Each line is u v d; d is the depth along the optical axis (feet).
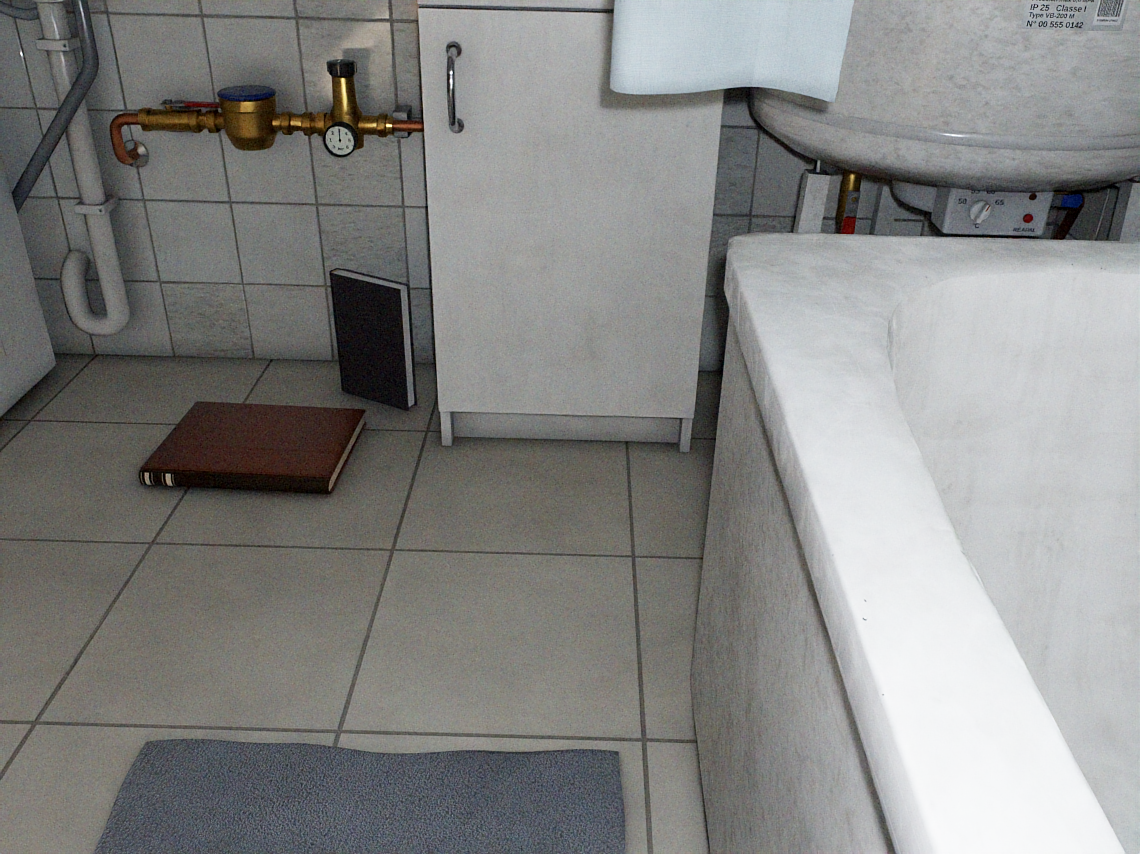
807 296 2.297
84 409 5.551
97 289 5.934
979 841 1.012
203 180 5.598
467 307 4.830
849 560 1.420
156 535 4.542
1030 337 2.583
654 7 2.409
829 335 2.106
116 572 4.297
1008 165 3.612
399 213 5.675
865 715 1.255
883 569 1.403
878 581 1.379
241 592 4.199
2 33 5.230
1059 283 2.535
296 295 5.934
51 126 5.225
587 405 5.086
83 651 3.872
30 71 5.321
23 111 5.429
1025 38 3.397
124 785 3.280
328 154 5.514
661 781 3.378
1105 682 2.921
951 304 2.500
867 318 2.195
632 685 3.771
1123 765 2.794
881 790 1.183
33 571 4.291
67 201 5.672
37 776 3.340
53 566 4.324
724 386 2.870
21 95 5.387
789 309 2.226
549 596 4.220
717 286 5.859
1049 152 3.574
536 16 4.175
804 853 1.751
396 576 4.315
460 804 3.256
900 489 1.586
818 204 4.169
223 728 3.547
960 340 2.546
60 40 5.047
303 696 3.685
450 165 4.490
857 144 3.800
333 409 5.407
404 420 5.519
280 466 4.889
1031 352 2.599
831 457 1.668
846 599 1.362
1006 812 1.044
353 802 3.255
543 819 3.214
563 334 4.892
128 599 4.144
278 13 5.158
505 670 3.827
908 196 4.226
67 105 5.170
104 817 3.204
